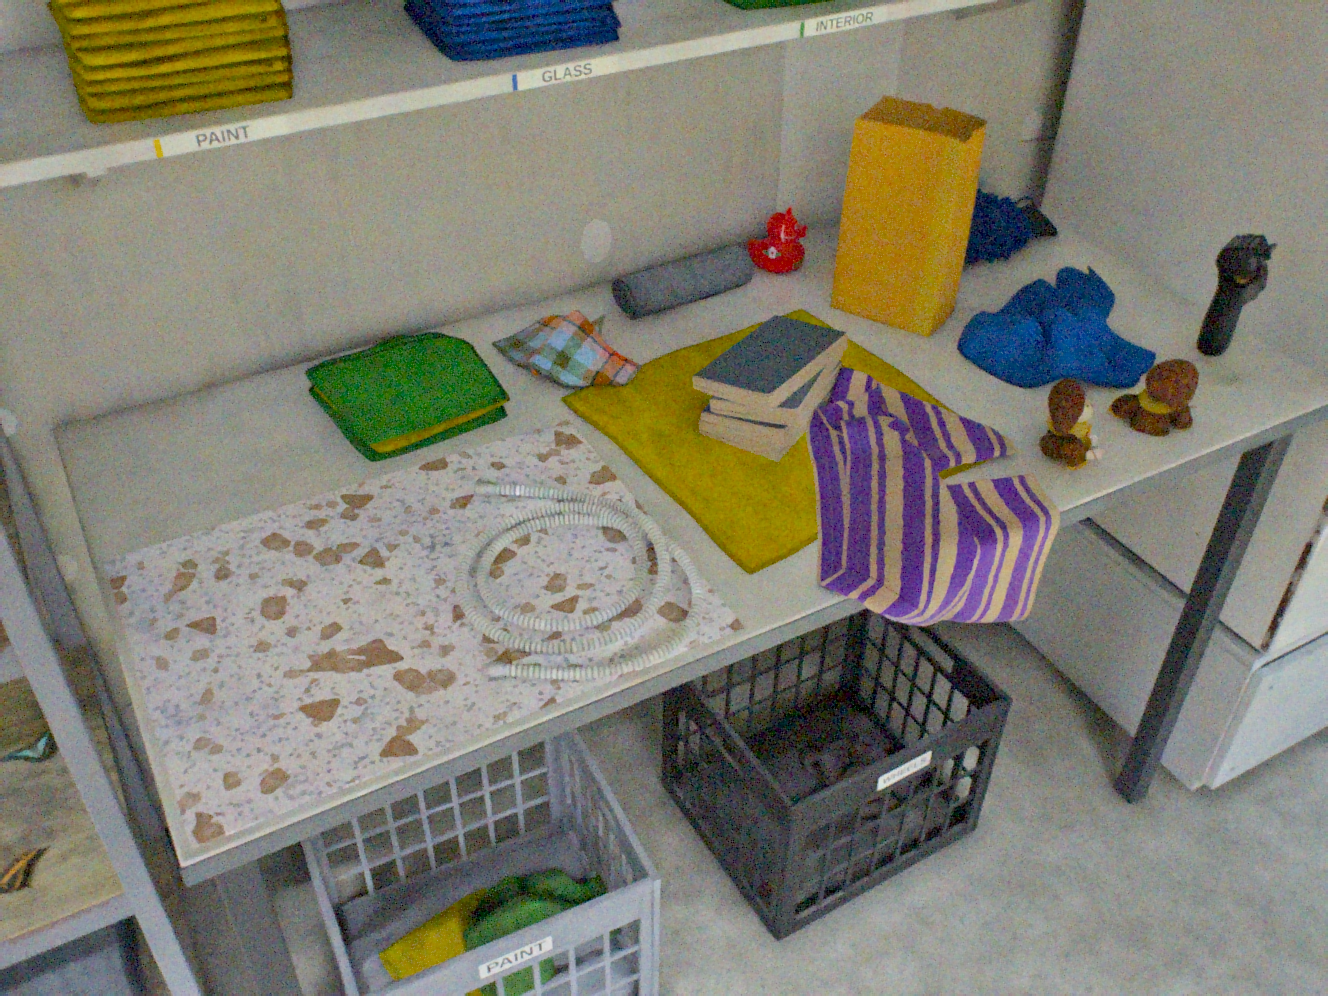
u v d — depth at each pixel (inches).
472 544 52.82
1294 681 81.10
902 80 74.35
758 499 56.14
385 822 83.92
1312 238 66.17
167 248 58.12
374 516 54.95
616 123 66.28
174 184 56.63
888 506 55.50
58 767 60.27
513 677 47.54
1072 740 90.12
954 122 64.40
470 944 73.61
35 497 61.87
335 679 47.36
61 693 47.20
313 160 59.21
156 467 57.73
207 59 44.28
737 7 55.27
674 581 51.86
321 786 43.43
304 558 52.73
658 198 70.38
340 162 59.93
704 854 82.20
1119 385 63.42
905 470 56.69
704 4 55.77
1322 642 80.69
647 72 65.48
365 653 48.44
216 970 75.37
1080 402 56.36
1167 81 71.24
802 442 59.57
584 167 66.83
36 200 54.09
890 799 84.04
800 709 90.09
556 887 77.39
